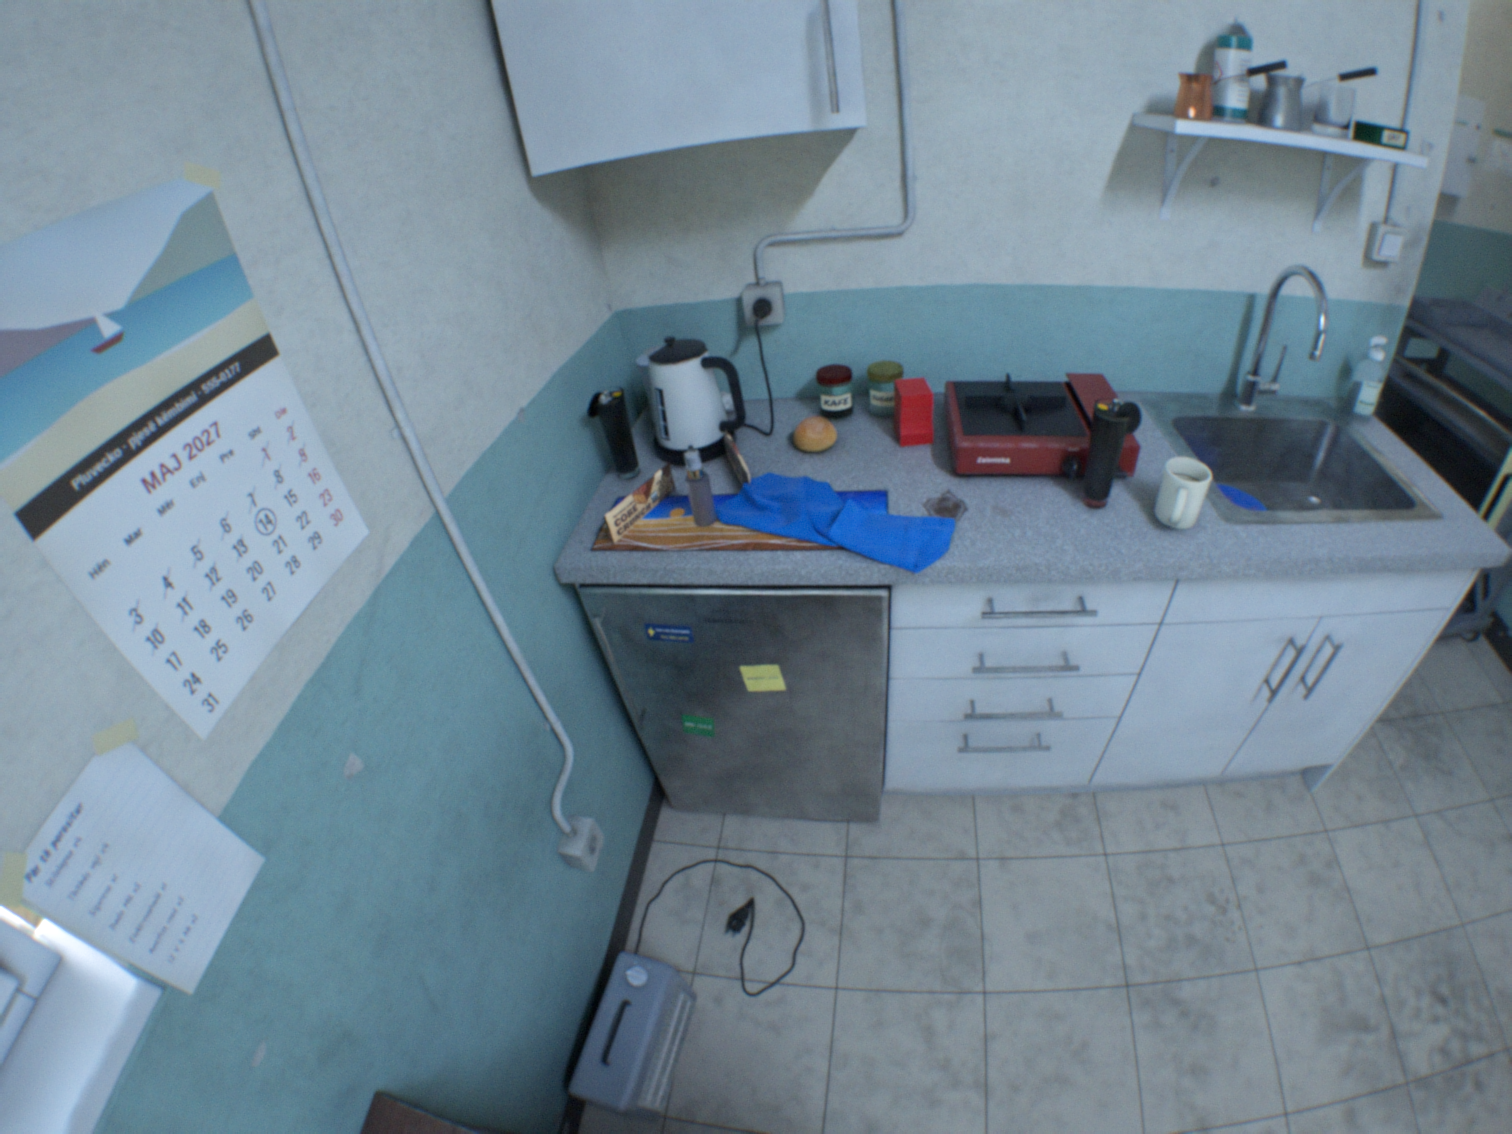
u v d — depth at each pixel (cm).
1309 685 105.5
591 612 114.3
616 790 135.8
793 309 134.3
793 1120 99.7
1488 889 91.7
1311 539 85.8
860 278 127.7
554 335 112.0
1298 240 102.1
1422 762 124.7
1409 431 168.0
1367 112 82.0
